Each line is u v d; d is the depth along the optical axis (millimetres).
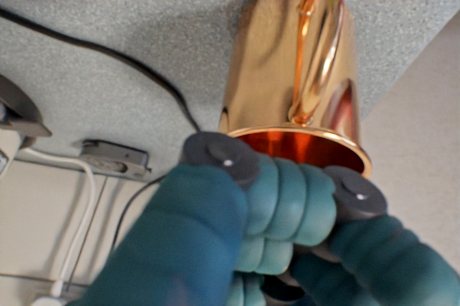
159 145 387
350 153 190
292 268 77
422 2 189
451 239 513
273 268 74
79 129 381
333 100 155
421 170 565
